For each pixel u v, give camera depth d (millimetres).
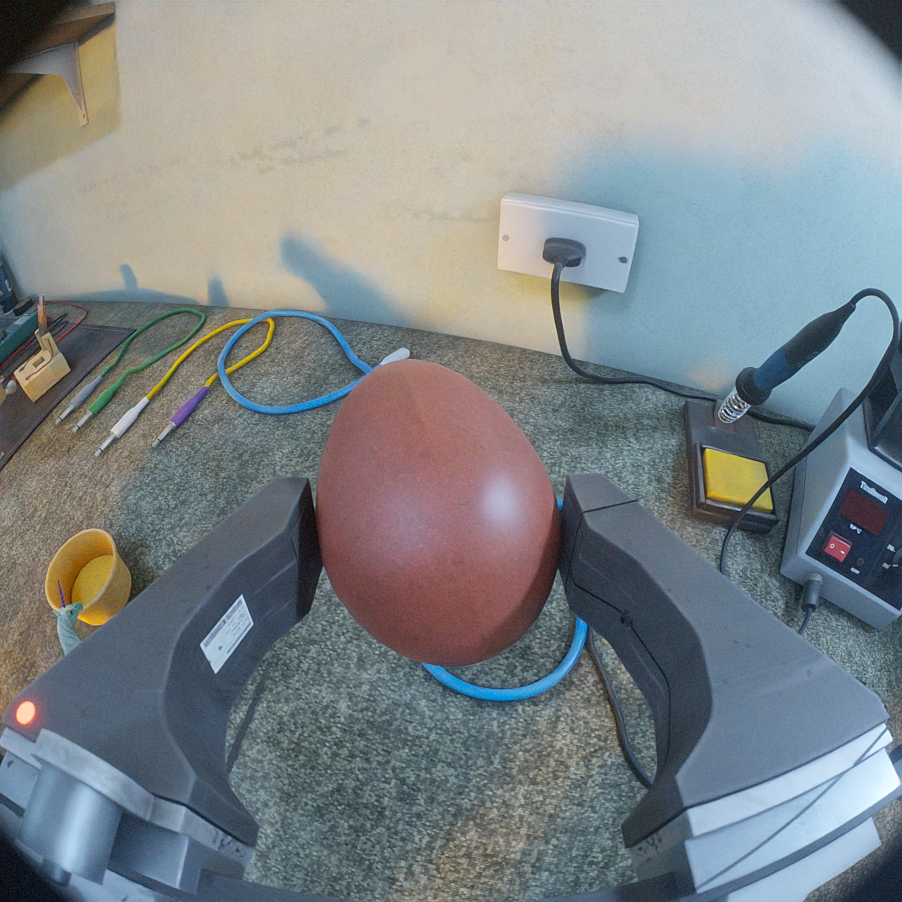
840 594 251
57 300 680
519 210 344
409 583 83
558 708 238
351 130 354
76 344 524
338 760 214
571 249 334
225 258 506
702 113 255
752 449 362
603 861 169
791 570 274
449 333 503
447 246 425
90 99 337
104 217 494
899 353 220
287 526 89
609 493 98
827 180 243
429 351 476
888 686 207
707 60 218
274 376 449
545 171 342
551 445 384
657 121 276
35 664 218
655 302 398
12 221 538
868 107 174
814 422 415
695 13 190
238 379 447
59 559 253
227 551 80
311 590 102
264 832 177
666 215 334
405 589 84
